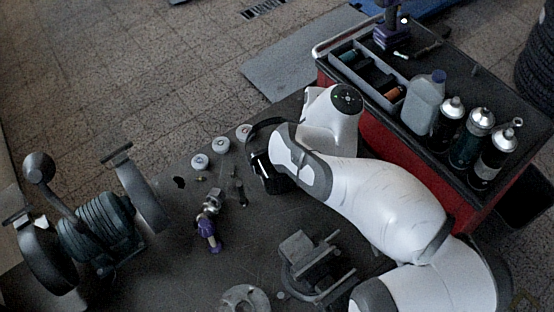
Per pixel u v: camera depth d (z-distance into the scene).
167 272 1.093
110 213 0.975
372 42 1.404
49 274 0.882
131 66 2.807
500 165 0.954
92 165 2.337
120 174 0.985
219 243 1.125
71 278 0.964
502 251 1.971
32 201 2.204
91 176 2.293
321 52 2.725
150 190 0.977
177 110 2.554
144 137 2.442
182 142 2.412
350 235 1.144
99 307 1.035
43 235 0.947
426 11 2.897
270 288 1.065
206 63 2.788
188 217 1.187
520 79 2.512
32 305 1.032
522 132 1.171
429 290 0.438
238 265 1.103
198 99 2.600
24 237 0.888
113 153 1.007
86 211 0.974
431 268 0.461
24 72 2.847
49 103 2.642
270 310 0.978
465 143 1.015
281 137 0.747
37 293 1.052
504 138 0.898
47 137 2.471
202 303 1.044
